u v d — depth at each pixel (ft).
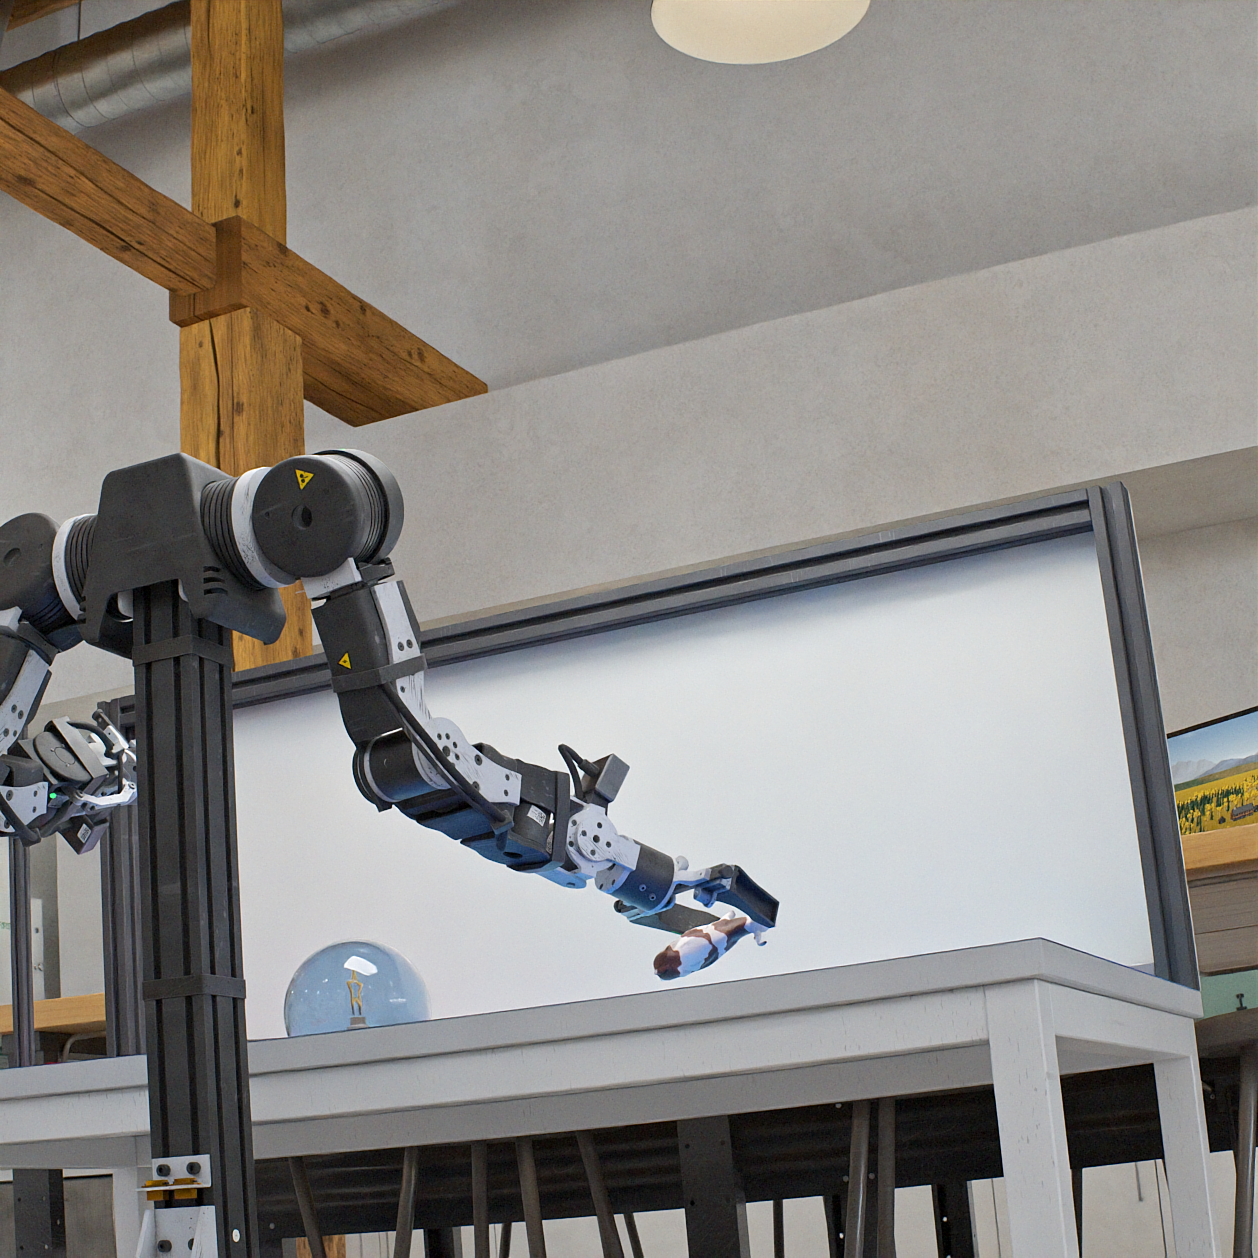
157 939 5.539
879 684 7.892
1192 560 20.568
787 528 20.044
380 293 26.257
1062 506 7.610
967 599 7.816
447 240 26.012
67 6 29.762
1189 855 8.232
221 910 5.567
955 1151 10.571
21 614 5.898
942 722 7.757
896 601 7.933
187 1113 5.358
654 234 24.804
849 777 7.865
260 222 21.034
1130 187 22.483
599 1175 9.418
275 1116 5.844
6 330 28.833
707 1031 5.360
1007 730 7.646
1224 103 22.232
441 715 8.662
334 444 22.405
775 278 24.021
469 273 25.766
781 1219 13.972
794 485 20.109
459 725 8.617
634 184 25.069
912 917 7.649
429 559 21.604
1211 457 18.576
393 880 8.596
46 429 28.104
